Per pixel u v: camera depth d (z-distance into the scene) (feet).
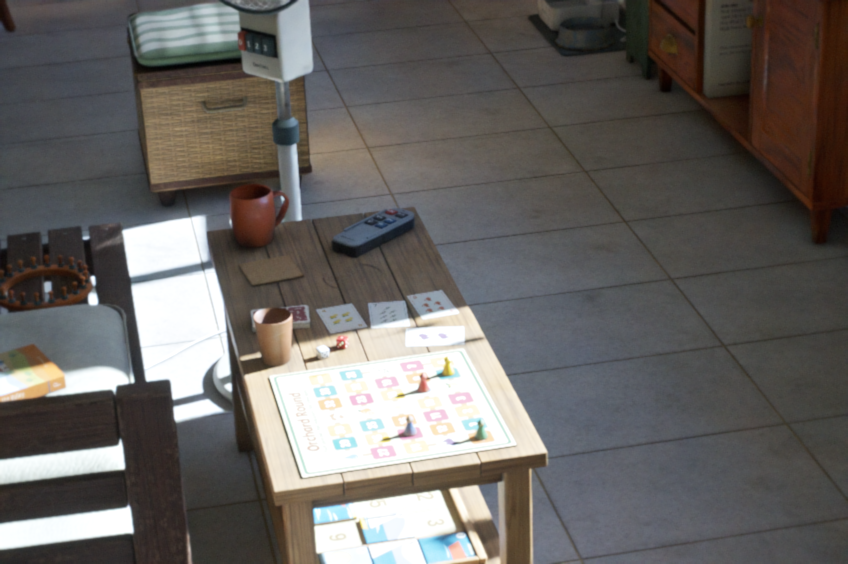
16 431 5.963
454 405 8.787
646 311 12.771
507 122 16.272
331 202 14.774
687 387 11.762
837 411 11.406
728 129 14.953
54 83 17.747
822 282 13.075
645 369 12.005
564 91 16.951
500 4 19.517
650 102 16.590
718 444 11.104
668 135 15.824
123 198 15.030
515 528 8.636
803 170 13.499
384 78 17.486
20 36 19.173
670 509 10.472
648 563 9.994
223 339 12.643
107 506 6.163
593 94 16.845
